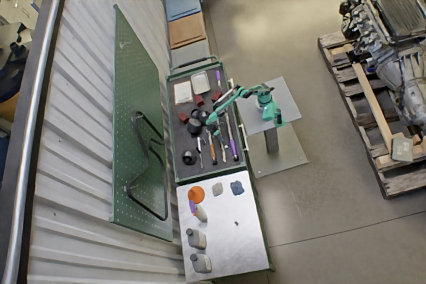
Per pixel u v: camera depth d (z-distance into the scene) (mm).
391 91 2497
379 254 2265
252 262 1668
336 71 2952
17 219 699
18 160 838
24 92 968
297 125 2934
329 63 3023
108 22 1695
